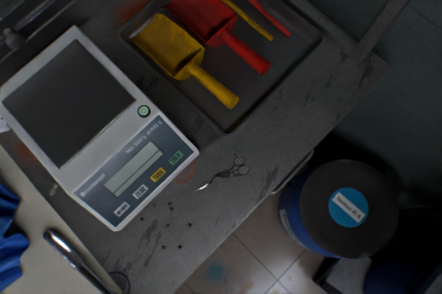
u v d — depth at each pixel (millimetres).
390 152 1003
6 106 550
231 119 631
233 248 1434
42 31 641
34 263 588
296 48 659
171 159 564
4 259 561
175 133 559
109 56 679
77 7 661
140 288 571
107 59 570
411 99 750
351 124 1060
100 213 540
